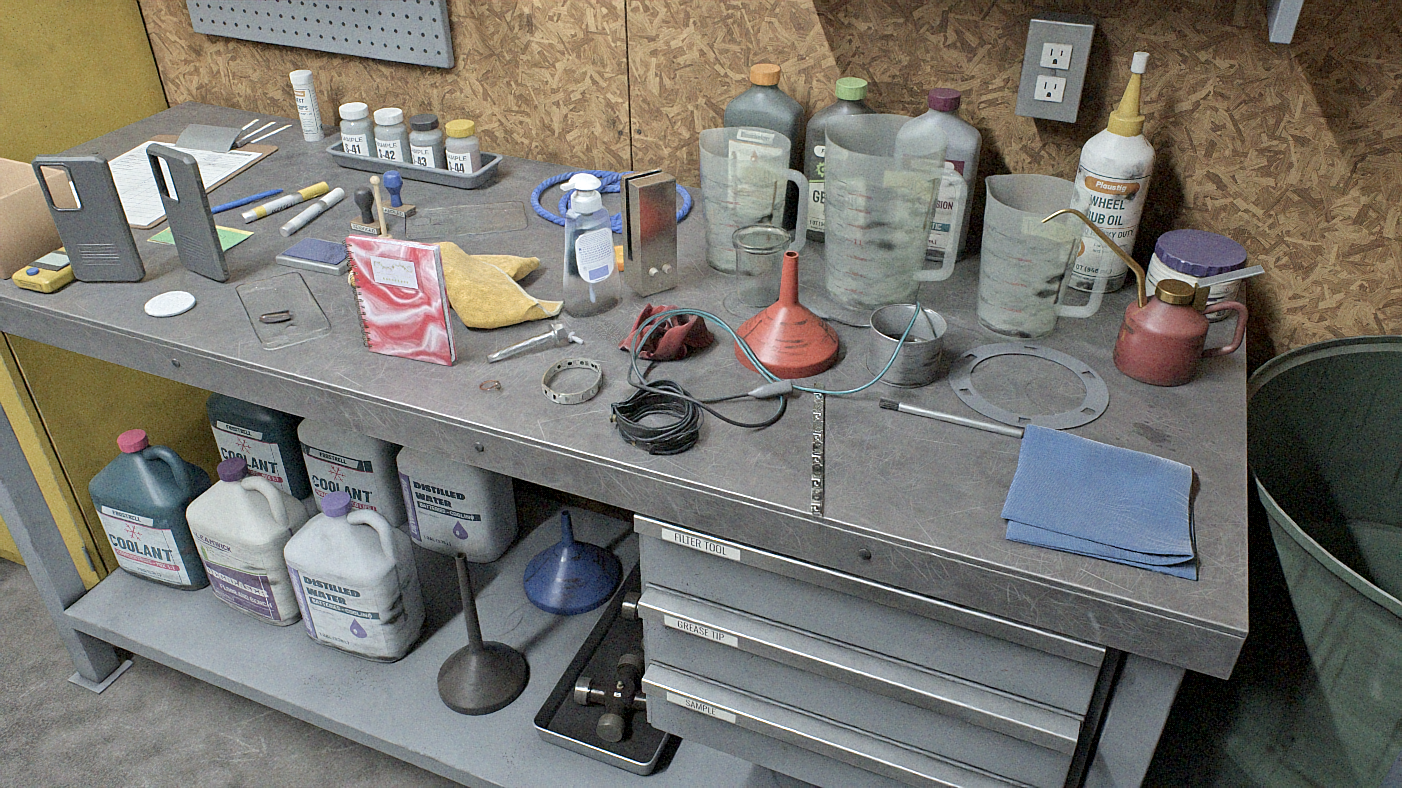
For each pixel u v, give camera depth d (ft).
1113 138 4.053
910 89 4.586
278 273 4.484
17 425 6.095
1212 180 4.295
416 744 5.240
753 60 4.798
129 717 6.169
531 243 4.725
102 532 6.644
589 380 3.807
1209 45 4.044
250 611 5.898
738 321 4.156
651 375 3.835
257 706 6.236
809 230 4.719
